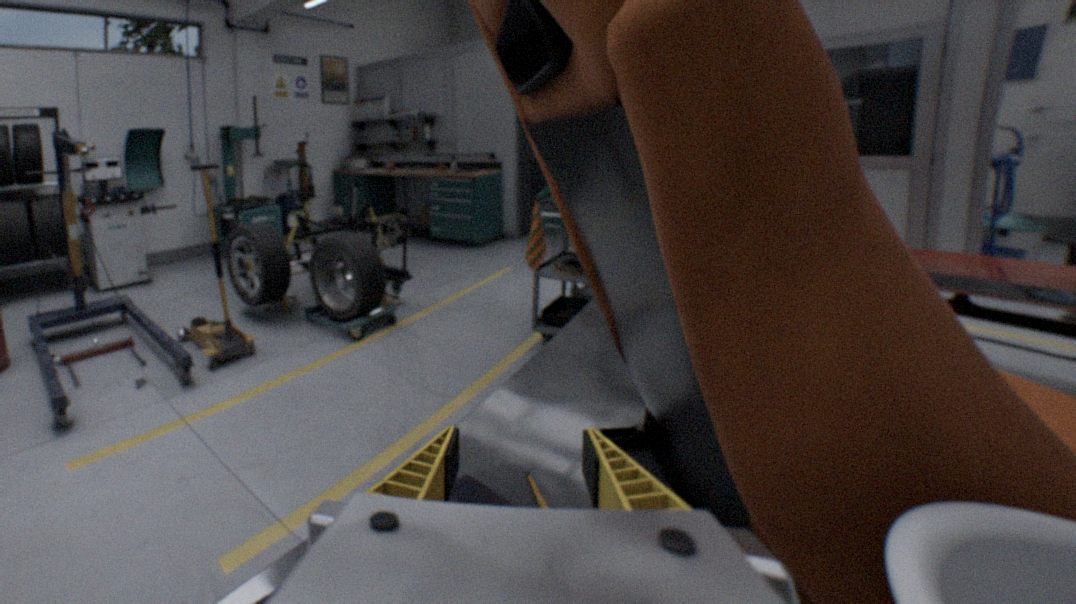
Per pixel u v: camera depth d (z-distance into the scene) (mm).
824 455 219
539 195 2106
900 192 2785
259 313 3337
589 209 470
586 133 332
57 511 1299
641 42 207
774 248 211
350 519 79
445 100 5965
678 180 222
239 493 1461
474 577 60
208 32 5236
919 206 2720
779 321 218
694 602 51
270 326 3082
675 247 246
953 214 2632
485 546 68
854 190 203
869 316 207
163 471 1556
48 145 3988
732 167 201
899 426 208
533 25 522
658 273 312
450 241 5367
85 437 1728
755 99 188
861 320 207
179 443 1745
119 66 4483
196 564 1135
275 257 3008
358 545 70
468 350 2598
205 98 5229
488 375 2285
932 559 148
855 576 224
